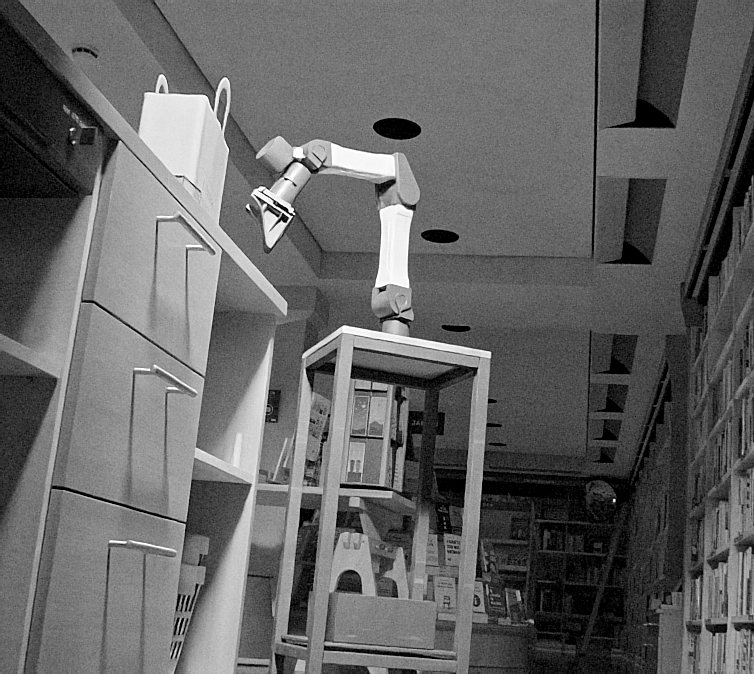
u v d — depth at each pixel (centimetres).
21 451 136.3
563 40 406.5
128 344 152.6
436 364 245.8
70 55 416.0
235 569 215.7
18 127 121.8
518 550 1047.3
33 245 144.0
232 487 220.4
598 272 611.3
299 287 690.9
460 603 222.7
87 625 142.6
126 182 149.6
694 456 559.8
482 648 699.2
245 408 224.4
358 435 495.3
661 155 455.0
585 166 516.1
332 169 240.6
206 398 226.6
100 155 145.7
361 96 467.7
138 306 155.4
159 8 410.3
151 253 159.2
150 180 157.6
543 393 1021.0
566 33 401.4
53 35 401.4
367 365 253.1
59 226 144.0
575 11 386.1
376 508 510.7
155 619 165.7
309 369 251.1
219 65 451.4
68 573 136.9
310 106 481.6
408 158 527.0
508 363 917.6
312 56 437.1
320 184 569.7
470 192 561.4
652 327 708.6
